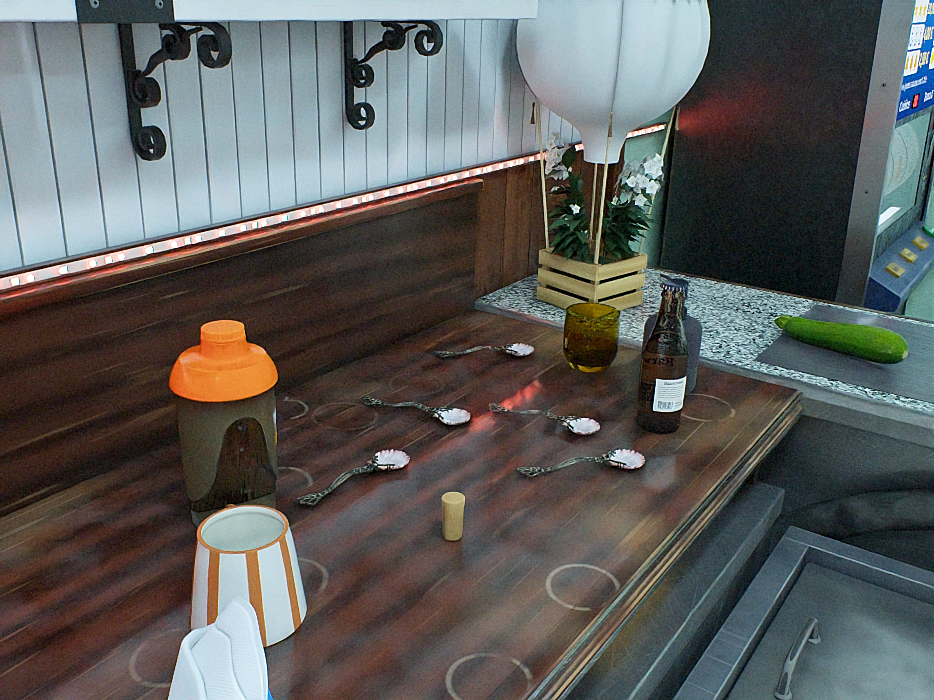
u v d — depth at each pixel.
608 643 0.797
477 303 1.551
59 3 0.687
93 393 0.955
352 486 0.978
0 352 0.861
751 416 1.173
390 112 1.275
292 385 1.208
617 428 1.128
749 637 1.089
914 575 1.219
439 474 1.007
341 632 0.756
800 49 1.862
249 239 1.071
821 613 1.173
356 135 1.228
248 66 1.050
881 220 1.975
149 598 0.791
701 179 2.056
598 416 1.159
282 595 0.737
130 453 1.013
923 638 1.135
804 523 1.355
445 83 1.368
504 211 1.593
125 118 0.935
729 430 1.133
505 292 1.614
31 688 0.688
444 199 1.377
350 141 1.221
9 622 0.758
